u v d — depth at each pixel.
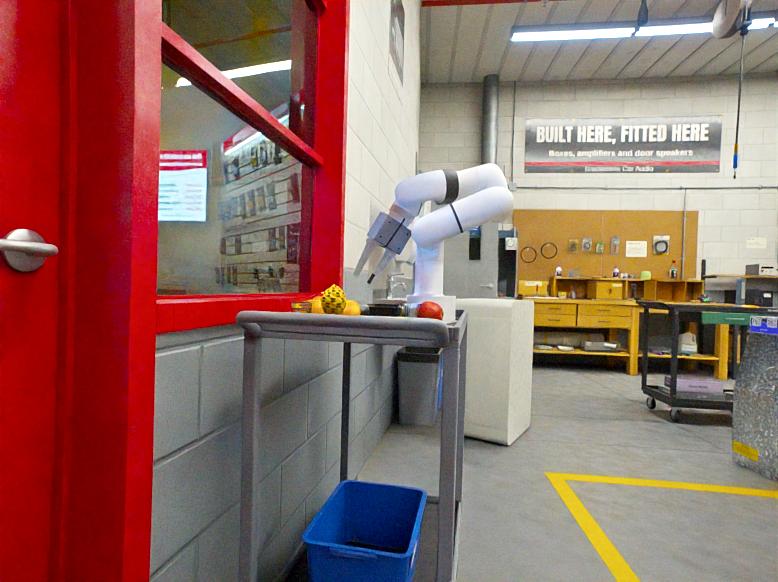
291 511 1.415
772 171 5.582
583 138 5.805
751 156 5.604
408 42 3.349
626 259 5.745
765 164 5.589
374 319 0.792
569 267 5.820
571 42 4.954
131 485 0.730
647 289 5.421
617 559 1.577
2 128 0.645
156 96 0.760
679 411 3.278
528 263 5.875
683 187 5.666
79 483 0.740
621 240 5.749
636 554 1.614
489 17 4.517
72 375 0.740
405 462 2.397
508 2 3.953
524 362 2.889
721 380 4.989
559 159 5.839
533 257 5.867
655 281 5.242
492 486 2.128
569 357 5.853
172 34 0.916
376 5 2.329
